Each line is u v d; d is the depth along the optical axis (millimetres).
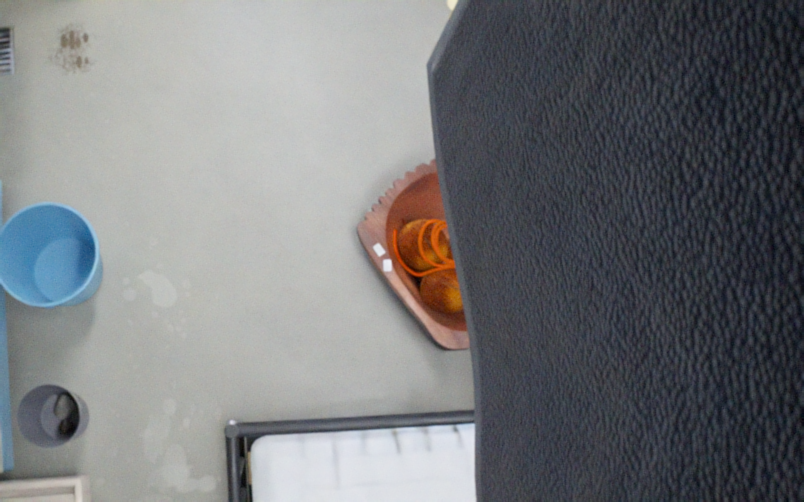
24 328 2073
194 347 2063
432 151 2149
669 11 177
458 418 1197
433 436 1678
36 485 1895
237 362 2056
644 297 210
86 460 2016
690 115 176
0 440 1894
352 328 2070
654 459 205
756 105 151
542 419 292
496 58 300
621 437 226
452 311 1943
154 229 2116
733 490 168
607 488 234
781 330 151
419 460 1656
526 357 310
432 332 1948
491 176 323
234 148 2152
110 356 2060
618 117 210
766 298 156
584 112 231
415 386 2044
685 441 190
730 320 169
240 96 2177
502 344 340
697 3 166
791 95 140
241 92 2179
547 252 276
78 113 2174
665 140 188
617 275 225
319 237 2110
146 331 2070
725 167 165
